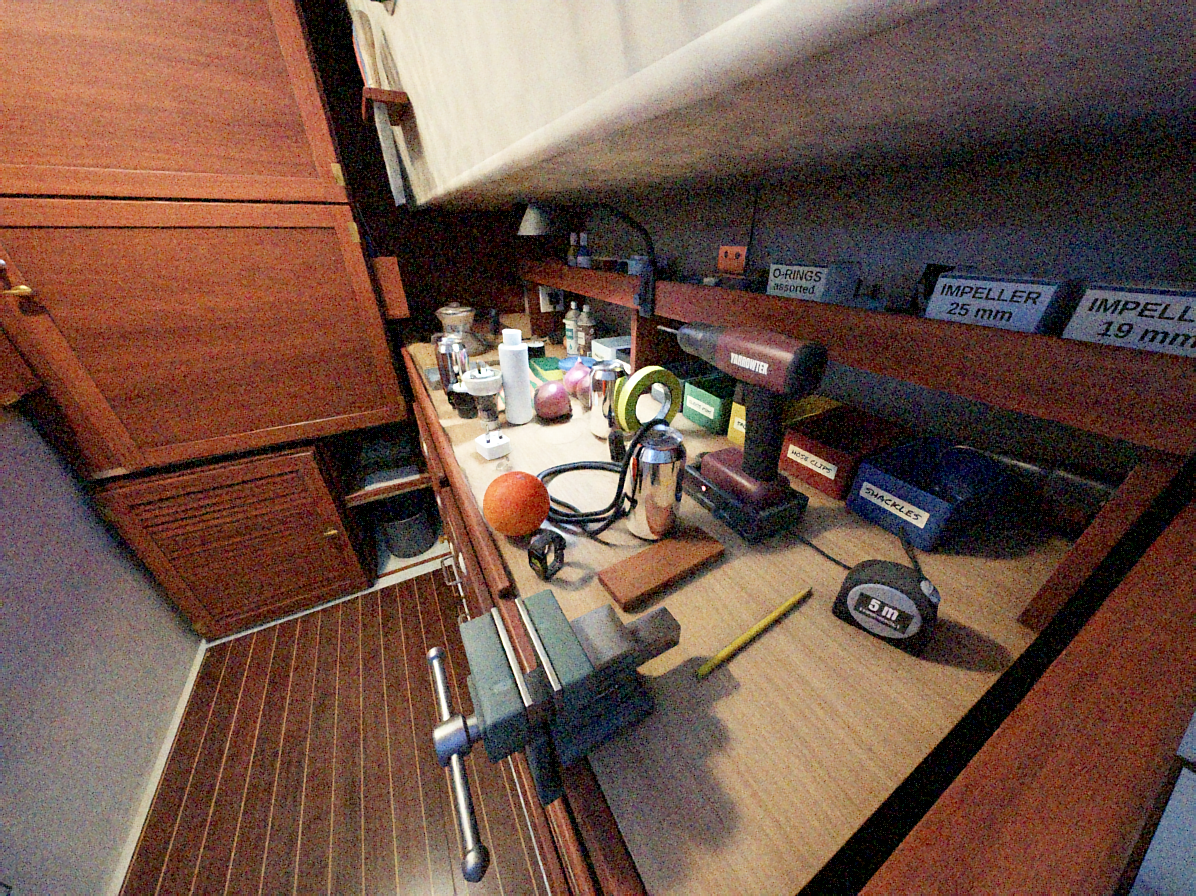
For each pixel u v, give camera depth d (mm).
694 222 948
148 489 1056
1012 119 324
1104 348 272
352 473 1558
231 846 879
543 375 959
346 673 1228
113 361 939
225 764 1016
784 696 309
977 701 306
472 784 980
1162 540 235
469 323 1093
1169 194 418
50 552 897
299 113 913
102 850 829
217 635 1307
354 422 1248
